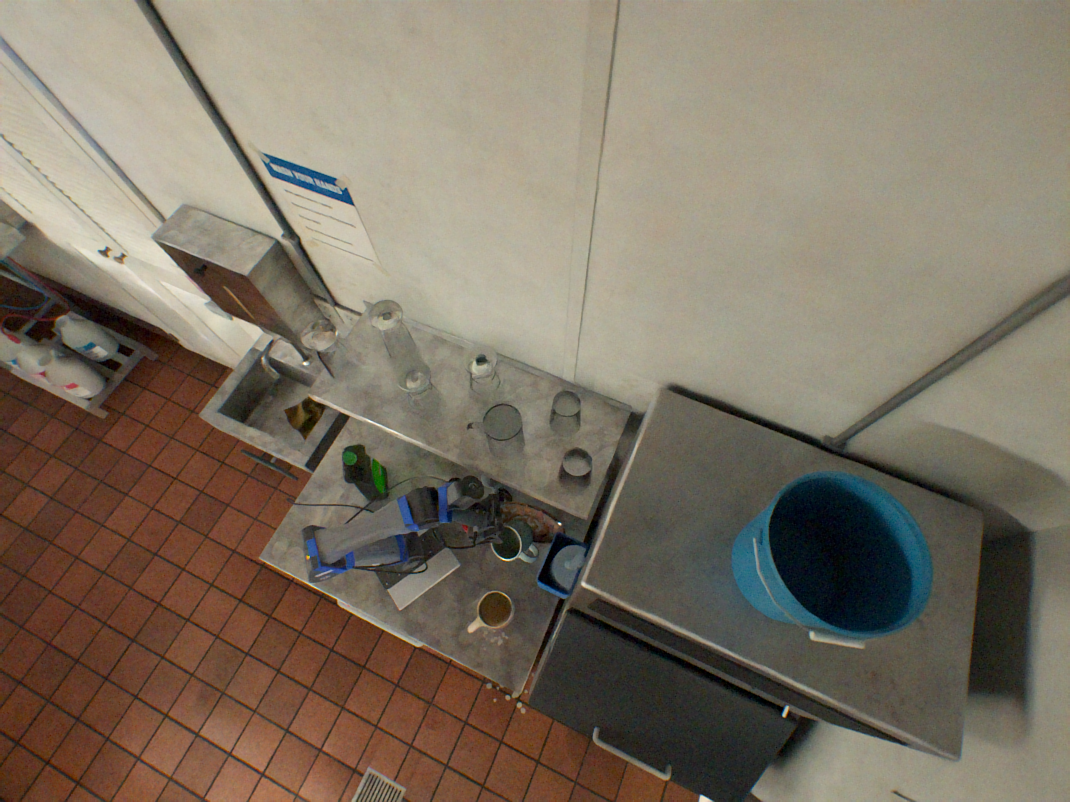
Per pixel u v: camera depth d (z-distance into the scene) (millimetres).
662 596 844
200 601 2260
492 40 567
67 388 2416
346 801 1957
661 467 935
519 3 521
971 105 436
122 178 1262
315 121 804
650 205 668
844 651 808
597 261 805
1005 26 386
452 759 2009
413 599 1398
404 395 1221
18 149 1384
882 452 918
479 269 963
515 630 1374
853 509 773
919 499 906
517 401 1212
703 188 614
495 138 682
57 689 2123
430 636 1370
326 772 1995
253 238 1211
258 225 1195
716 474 928
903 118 465
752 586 779
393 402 1214
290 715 2075
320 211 1024
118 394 2680
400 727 2055
